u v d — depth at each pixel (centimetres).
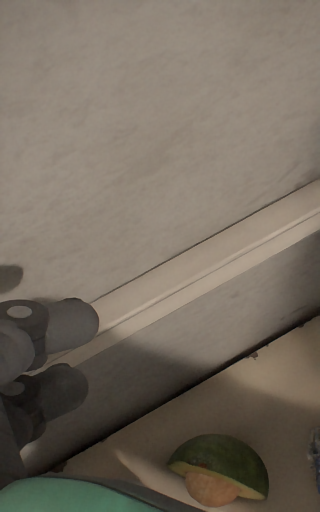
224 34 29.1
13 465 18.1
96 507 15.2
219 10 27.9
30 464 57.2
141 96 29.5
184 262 41.5
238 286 50.4
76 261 37.0
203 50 29.2
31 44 24.5
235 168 37.8
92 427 57.8
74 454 60.8
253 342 61.6
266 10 29.2
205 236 42.0
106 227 35.9
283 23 30.5
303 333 61.0
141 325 42.3
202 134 33.9
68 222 33.9
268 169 39.6
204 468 46.2
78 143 29.8
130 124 30.6
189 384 61.7
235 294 51.2
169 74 29.3
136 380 54.5
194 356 56.9
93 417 56.1
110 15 25.3
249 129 35.6
